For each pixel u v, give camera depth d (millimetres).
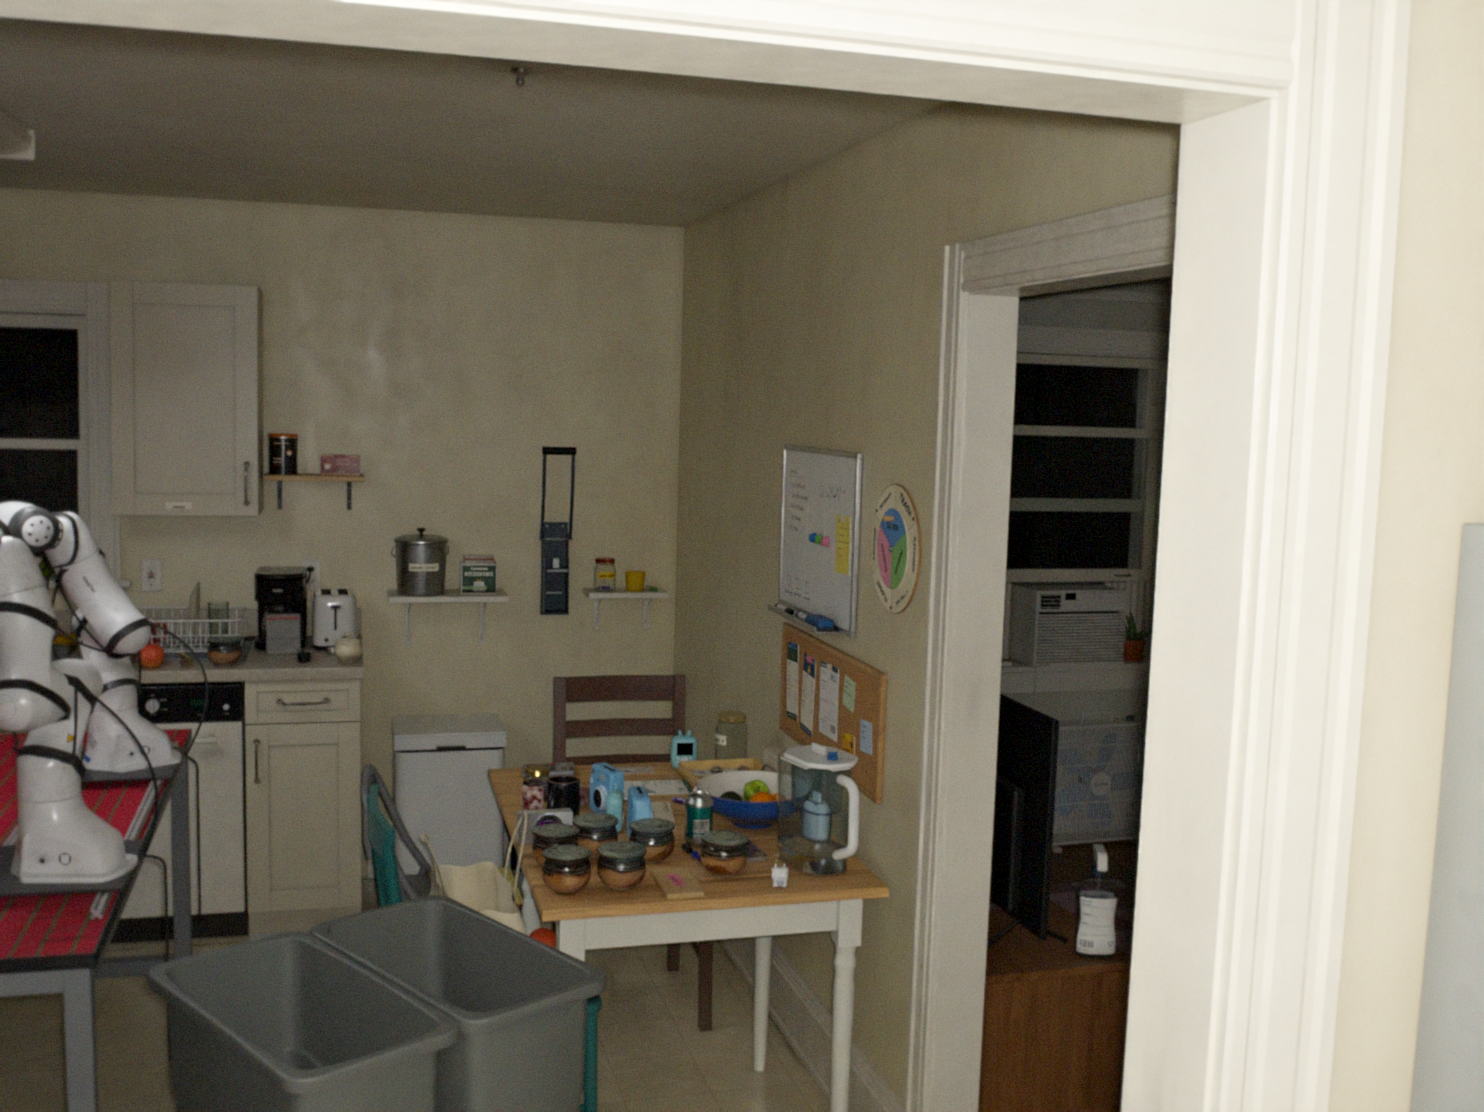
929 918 3033
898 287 3253
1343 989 1125
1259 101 1035
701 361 5050
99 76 2942
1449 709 1118
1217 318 1086
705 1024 4035
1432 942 1134
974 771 3001
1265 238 1030
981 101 1070
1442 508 1101
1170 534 1149
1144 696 6067
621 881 2991
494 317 5151
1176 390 1140
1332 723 1077
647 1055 3875
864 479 3467
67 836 2581
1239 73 991
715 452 4859
